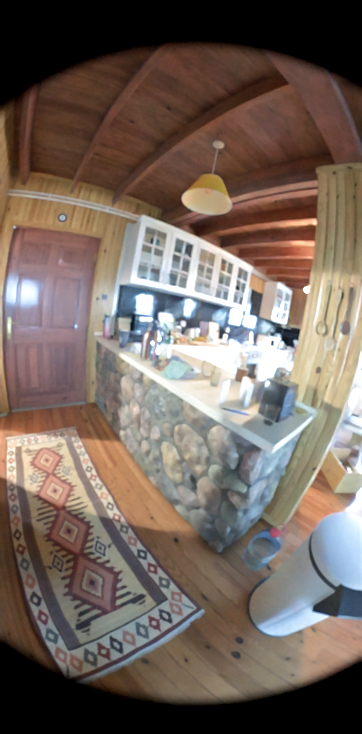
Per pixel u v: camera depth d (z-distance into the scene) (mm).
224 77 370
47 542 753
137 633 439
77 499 1131
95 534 926
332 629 395
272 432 763
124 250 2185
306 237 2042
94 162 1197
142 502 1272
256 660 325
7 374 1744
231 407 946
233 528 915
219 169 1312
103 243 1974
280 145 852
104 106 559
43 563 625
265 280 4230
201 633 481
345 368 886
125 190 1557
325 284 919
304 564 456
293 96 400
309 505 1381
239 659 340
